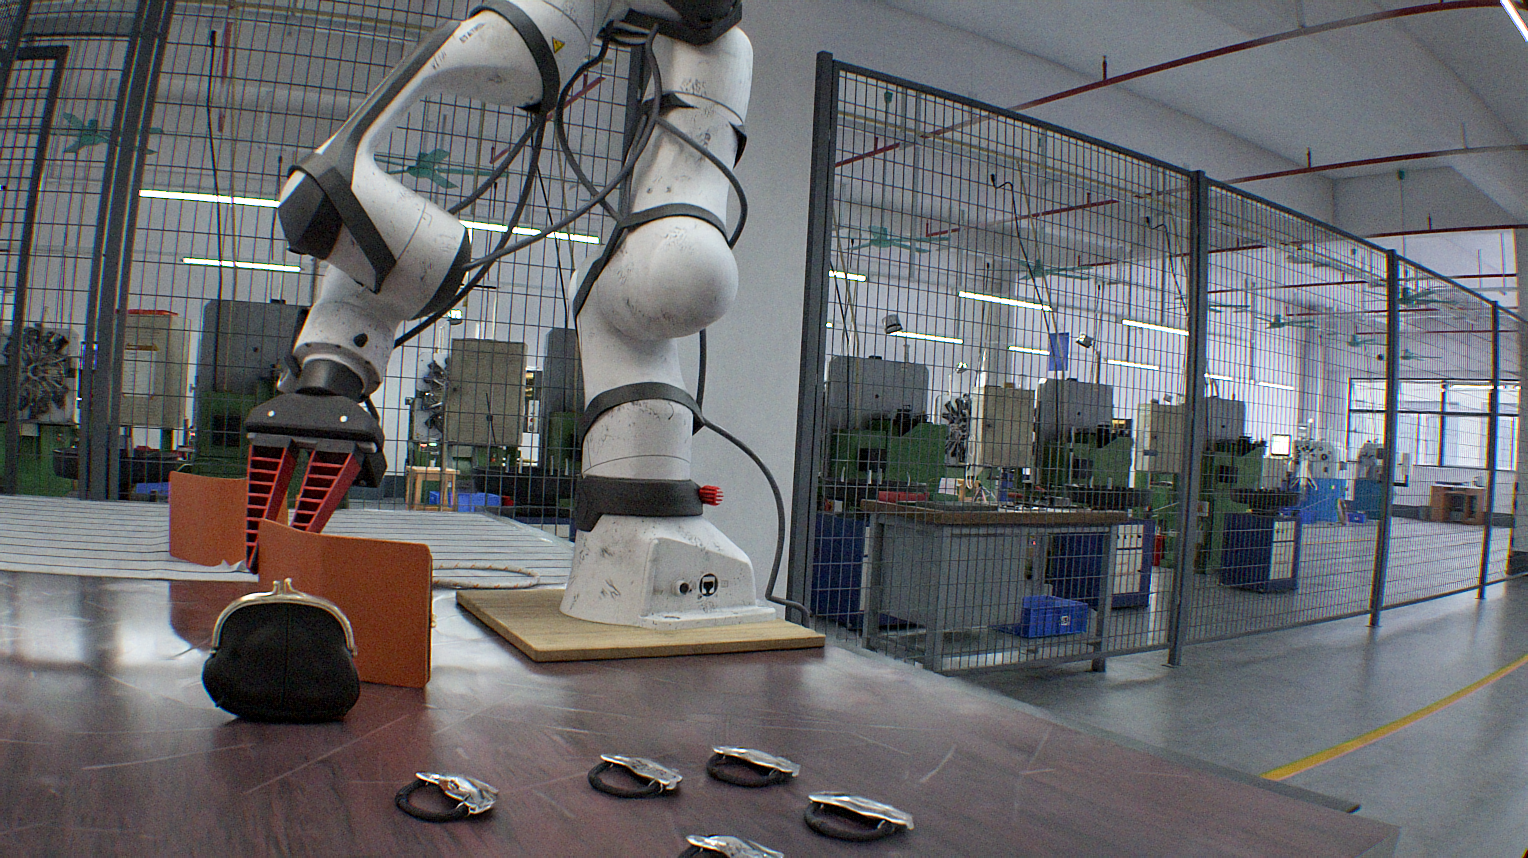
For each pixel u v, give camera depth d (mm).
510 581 1279
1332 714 4033
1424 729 3659
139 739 544
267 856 424
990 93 8535
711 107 1033
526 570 1337
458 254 908
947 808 570
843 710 778
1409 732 3642
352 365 907
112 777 474
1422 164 10002
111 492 2765
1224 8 5649
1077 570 7040
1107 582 4938
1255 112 9461
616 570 1004
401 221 872
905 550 4703
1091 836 524
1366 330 20349
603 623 999
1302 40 5878
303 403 882
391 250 873
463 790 522
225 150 11063
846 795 563
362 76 9021
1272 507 8044
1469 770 3015
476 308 12744
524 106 1011
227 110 11036
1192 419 5081
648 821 529
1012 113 4413
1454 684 4409
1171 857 489
